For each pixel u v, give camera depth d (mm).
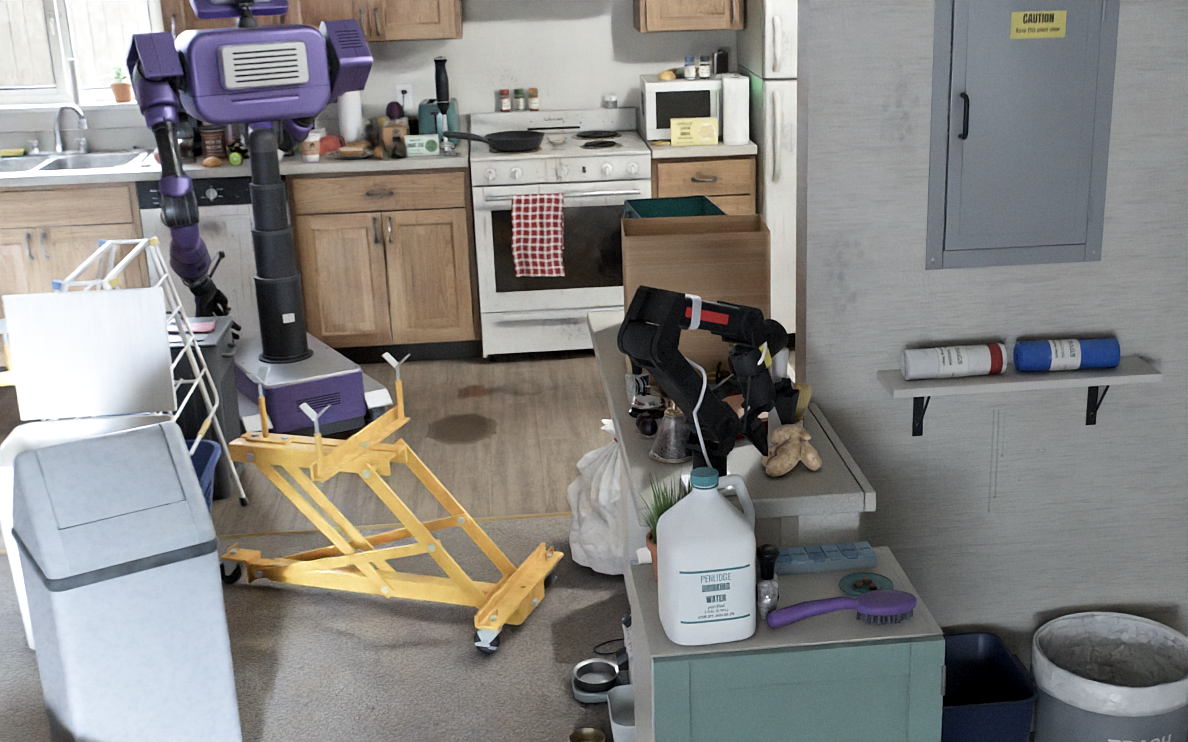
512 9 6588
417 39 6277
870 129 2883
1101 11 2853
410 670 3883
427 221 6232
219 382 4917
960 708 2918
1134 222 3009
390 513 4892
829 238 2944
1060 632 3213
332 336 6343
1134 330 3086
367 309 6327
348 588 4260
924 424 3098
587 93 6745
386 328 6359
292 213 6175
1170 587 3295
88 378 4165
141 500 3132
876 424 3085
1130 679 3242
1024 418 3121
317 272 6251
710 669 2244
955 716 2933
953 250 2980
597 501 4331
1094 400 3122
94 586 3054
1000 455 3142
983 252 2987
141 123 6558
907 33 2832
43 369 4143
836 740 2319
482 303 6325
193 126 6409
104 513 3087
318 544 4667
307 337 5911
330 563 4203
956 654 3216
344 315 6321
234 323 5825
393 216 6209
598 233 6346
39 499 3045
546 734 3568
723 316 2511
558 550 4581
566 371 6329
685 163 6282
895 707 2312
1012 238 2980
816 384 3041
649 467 2720
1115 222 3004
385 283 6296
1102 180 2968
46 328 4115
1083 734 3000
